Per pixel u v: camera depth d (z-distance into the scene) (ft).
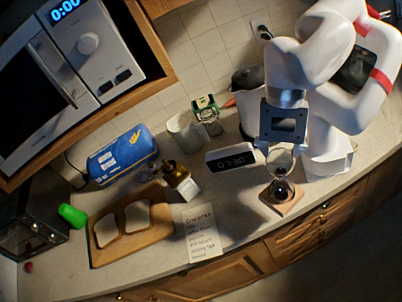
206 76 3.202
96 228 2.599
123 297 2.846
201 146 2.914
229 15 2.688
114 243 2.439
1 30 1.772
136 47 1.811
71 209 2.736
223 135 2.912
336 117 1.443
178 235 2.326
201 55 2.973
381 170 2.621
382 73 1.192
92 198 3.090
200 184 2.608
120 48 1.398
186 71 3.069
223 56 3.066
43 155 1.693
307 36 1.249
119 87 1.580
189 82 3.191
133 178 3.025
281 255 3.287
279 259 3.408
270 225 2.068
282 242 2.884
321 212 2.703
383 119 2.200
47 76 1.326
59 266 2.565
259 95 2.173
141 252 2.340
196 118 3.144
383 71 1.190
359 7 1.163
